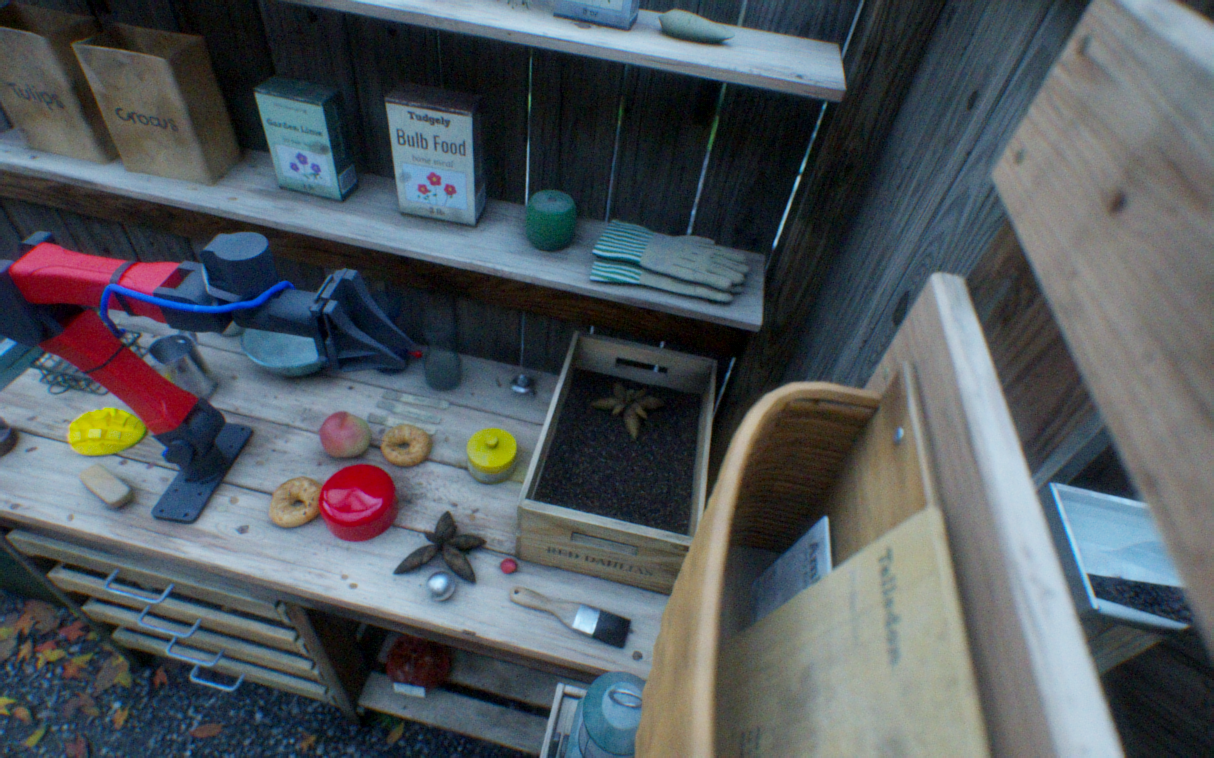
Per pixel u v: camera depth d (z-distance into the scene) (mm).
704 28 752
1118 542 505
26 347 1563
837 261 933
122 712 1583
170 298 768
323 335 802
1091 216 232
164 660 1674
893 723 250
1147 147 211
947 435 301
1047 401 361
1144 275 200
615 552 963
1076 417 364
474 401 1266
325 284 771
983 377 300
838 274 911
